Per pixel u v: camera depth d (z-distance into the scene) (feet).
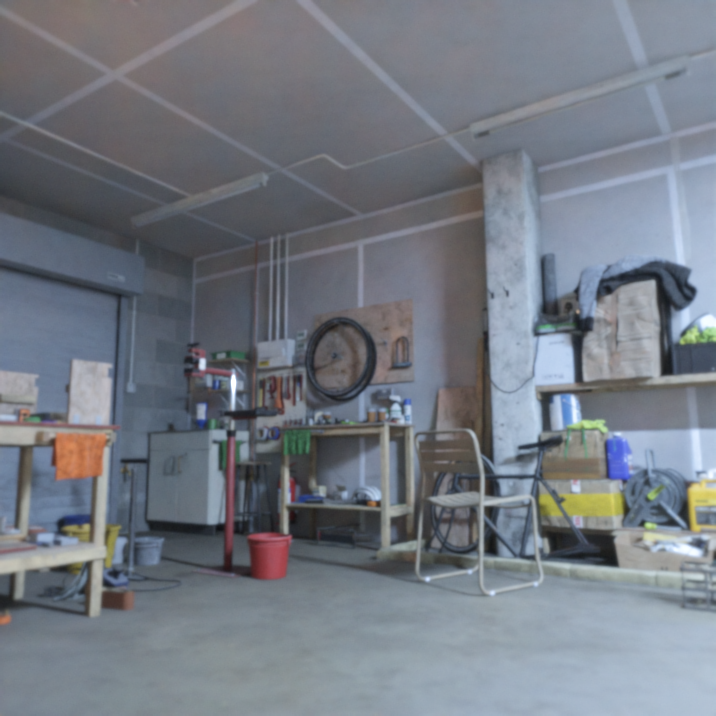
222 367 19.319
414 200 16.622
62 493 16.477
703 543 10.516
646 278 11.892
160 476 18.553
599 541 13.005
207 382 19.823
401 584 10.589
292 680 6.053
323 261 18.121
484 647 7.059
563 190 14.375
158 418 19.543
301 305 18.382
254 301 19.478
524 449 12.710
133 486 11.481
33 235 15.691
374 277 17.040
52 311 16.865
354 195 16.296
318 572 11.749
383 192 16.124
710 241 12.544
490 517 13.857
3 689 5.866
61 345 16.956
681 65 10.712
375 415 16.469
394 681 6.007
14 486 15.474
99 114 12.388
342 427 15.305
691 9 9.581
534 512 10.726
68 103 11.991
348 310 17.329
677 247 12.859
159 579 11.025
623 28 9.993
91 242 17.037
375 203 16.818
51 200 16.483
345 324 17.327
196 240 19.577
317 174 15.074
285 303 18.569
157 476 18.628
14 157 14.126
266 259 19.418
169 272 20.429
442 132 13.158
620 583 10.455
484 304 14.132
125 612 8.782
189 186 15.691
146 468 19.007
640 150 13.526
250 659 6.693
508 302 13.605
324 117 12.552
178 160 14.320
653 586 10.184
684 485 11.942
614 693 5.667
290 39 10.207
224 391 18.802
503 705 5.410
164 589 10.312
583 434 12.339
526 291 13.400
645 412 12.821
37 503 15.903
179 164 14.515
